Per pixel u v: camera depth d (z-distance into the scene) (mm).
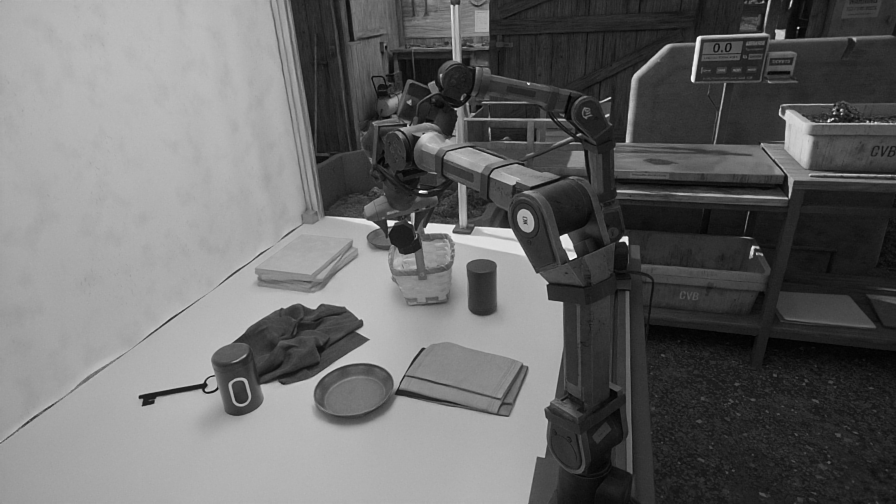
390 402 992
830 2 3665
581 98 1082
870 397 2189
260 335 1158
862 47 2482
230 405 972
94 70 1068
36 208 985
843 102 2163
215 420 974
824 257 2797
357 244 1649
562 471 684
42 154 984
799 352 2468
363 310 1293
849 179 1992
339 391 1021
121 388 1071
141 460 897
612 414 663
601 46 4840
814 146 2060
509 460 856
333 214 2978
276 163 1672
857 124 1974
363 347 1155
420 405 981
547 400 977
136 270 1197
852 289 2537
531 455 863
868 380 2280
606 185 1187
